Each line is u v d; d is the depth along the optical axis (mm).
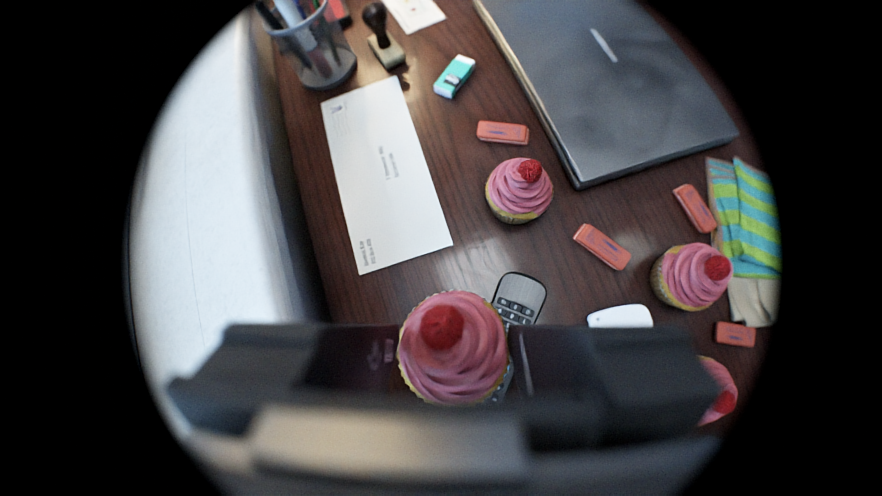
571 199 300
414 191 316
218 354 57
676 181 294
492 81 338
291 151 345
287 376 53
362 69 361
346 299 301
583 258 287
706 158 294
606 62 301
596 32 311
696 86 287
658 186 295
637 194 295
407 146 328
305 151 342
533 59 309
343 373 75
